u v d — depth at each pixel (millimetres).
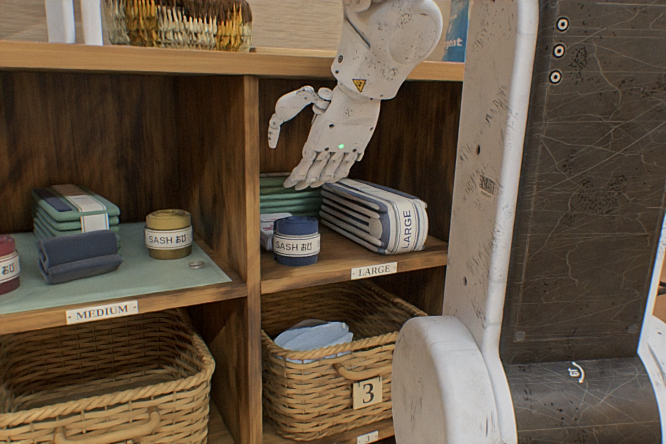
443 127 886
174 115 987
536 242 364
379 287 1032
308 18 1082
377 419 878
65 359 911
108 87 928
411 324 442
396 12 529
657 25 335
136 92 950
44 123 896
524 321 379
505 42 348
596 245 372
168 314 964
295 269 754
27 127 887
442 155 894
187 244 790
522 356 387
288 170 1113
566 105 340
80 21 905
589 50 333
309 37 1091
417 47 564
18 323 587
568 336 389
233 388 805
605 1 326
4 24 859
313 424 821
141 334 962
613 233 371
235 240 727
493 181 368
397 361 484
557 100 338
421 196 955
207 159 816
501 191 360
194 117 862
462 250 424
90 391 932
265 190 987
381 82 586
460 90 842
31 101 881
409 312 1022
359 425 863
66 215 718
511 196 360
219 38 765
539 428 371
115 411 667
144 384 958
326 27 1103
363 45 569
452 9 1117
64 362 913
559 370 390
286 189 1007
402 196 862
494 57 364
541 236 363
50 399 906
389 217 803
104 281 691
